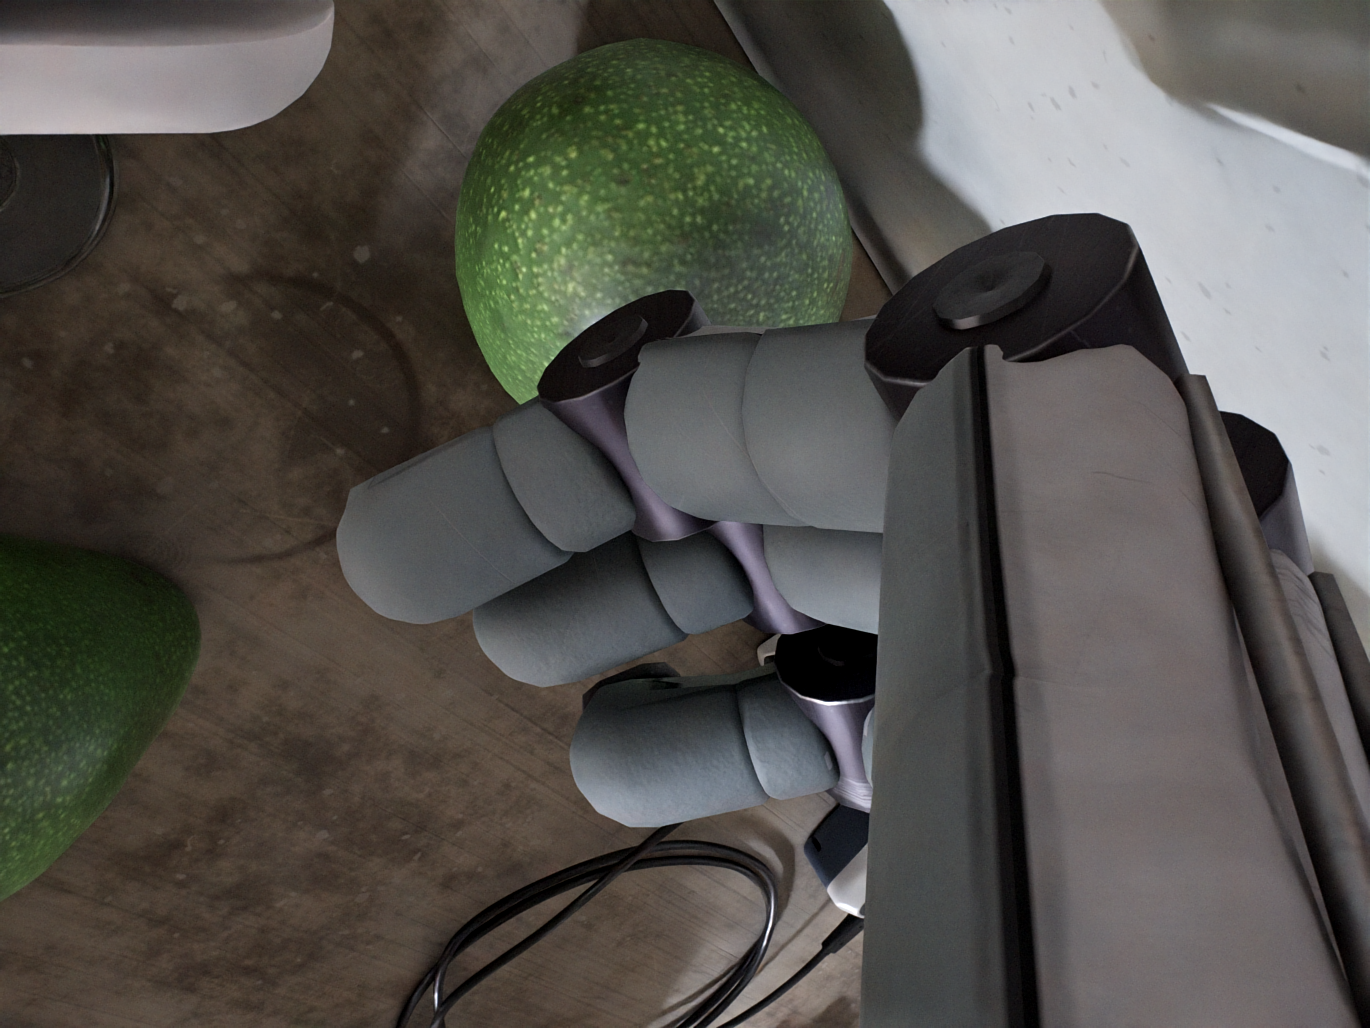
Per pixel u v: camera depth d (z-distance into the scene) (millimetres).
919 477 53
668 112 162
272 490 245
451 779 317
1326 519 167
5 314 204
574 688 317
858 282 278
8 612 183
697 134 161
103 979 306
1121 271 58
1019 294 60
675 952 415
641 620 101
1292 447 158
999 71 150
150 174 201
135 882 291
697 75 168
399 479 92
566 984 398
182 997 322
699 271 162
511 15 211
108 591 207
